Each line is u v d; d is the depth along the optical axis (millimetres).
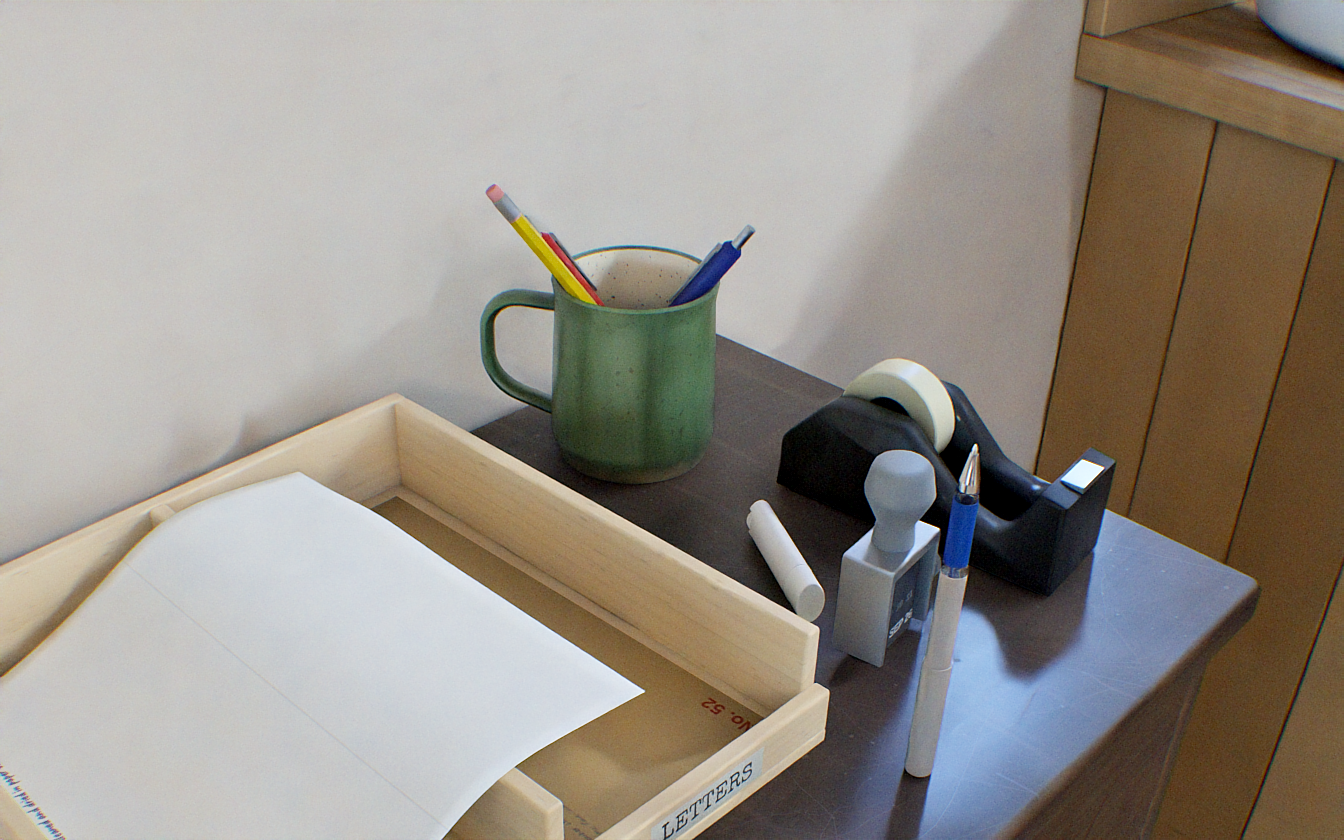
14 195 529
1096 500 655
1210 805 1429
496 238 741
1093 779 632
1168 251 1202
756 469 732
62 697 534
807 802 539
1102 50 1098
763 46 830
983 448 687
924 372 673
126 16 530
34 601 559
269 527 575
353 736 488
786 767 553
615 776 535
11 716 531
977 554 661
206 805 485
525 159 731
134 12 532
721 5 787
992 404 1274
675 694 575
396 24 631
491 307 693
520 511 631
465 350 761
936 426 667
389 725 488
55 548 559
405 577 554
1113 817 693
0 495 583
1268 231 1130
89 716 524
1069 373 1329
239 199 611
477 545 653
